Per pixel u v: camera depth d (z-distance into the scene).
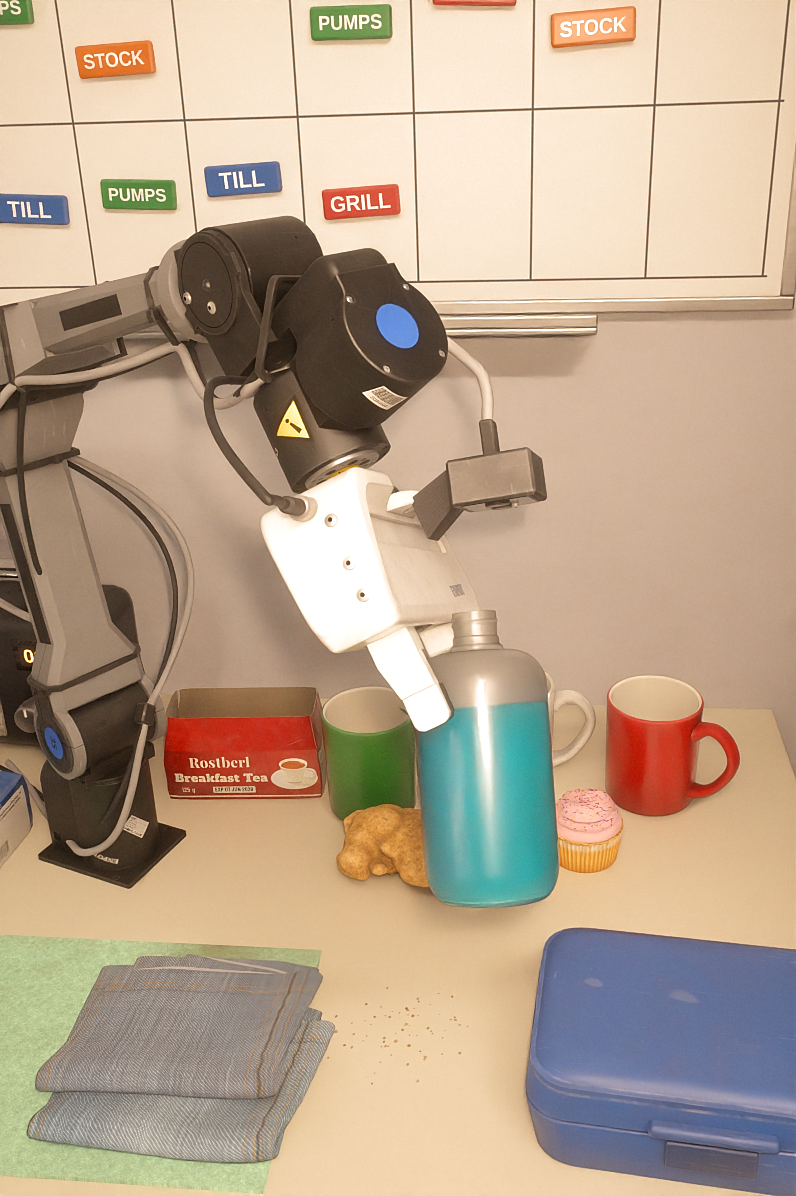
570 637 1.137
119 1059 0.737
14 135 0.982
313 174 0.969
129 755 0.929
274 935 0.877
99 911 0.908
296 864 0.952
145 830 0.948
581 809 0.917
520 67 0.918
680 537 1.081
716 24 0.892
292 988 0.800
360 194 0.964
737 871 0.925
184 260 0.603
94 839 0.937
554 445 1.057
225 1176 0.687
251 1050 0.741
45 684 0.880
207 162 0.974
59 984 0.833
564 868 0.935
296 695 1.059
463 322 0.950
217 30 0.931
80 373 0.706
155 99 0.958
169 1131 0.697
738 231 0.952
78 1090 0.731
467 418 1.055
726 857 0.941
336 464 0.586
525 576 1.115
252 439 1.086
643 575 1.101
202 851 0.972
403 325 0.548
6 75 0.962
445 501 0.578
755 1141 0.636
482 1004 0.807
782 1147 0.640
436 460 1.075
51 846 0.978
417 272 0.993
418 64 0.925
